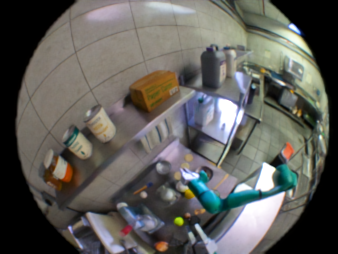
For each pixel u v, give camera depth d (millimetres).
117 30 264
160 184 774
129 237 409
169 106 395
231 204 248
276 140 1455
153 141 647
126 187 708
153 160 841
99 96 371
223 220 736
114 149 292
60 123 250
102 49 274
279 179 177
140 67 457
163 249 309
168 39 472
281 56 1312
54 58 112
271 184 479
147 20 319
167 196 617
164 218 554
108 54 308
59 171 164
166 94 415
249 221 344
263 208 366
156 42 436
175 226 494
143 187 760
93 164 258
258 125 1871
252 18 1099
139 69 459
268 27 903
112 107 432
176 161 907
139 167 774
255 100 1213
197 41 635
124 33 297
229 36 992
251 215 377
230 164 1487
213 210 270
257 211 376
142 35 362
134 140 325
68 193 165
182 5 348
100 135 288
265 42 1499
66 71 196
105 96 394
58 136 250
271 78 1871
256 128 1832
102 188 546
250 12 906
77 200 364
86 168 248
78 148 239
